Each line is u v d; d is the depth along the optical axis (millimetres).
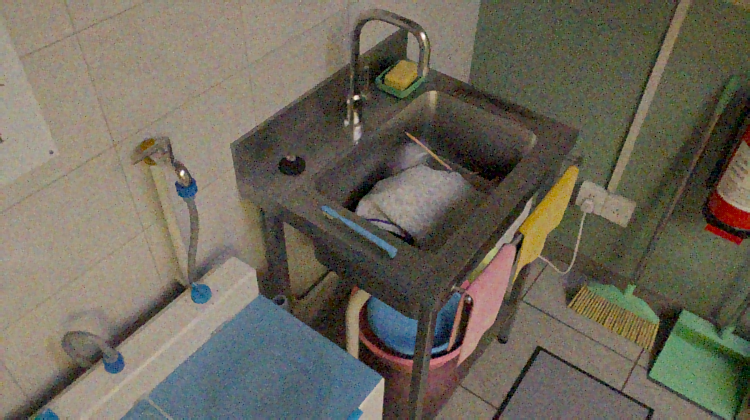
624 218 1977
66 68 891
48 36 849
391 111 1488
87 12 879
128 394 1079
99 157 1007
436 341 1799
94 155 997
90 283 1113
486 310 1242
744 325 1973
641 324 2023
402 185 1478
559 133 1446
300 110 1373
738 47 1530
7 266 958
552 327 2094
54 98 897
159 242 1211
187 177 1029
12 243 947
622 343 2056
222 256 1400
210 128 1185
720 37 1542
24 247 967
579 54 1795
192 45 1060
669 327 2106
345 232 1213
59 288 1060
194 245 1147
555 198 1343
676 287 2050
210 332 1201
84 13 876
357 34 1284
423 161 1671
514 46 1909
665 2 1574
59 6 843
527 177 1337
